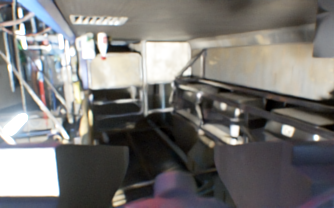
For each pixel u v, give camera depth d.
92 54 2.532
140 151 4.920
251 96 2.160
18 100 7.691
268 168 0.083
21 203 0.070
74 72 3.685
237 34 2.361
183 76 3.689
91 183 0.094
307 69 1.739
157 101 5.853
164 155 4.618
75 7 0.986
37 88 10.265
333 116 1.446
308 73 1.734
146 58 3.429
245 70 2.438
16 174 0.069
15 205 0.069
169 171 4.039
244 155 0.102
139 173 4.055
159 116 5.950
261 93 2.046
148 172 3.743
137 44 3.784
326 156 0.069
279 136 1.525
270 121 1.612
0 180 0.069
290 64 1.884
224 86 2.592
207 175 2.945
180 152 3.868
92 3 0.916
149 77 3.501
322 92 1.640
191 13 1.171
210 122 1.812
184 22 1.502
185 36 2.676
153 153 4.724
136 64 3.395
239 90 2.339
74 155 0.081
